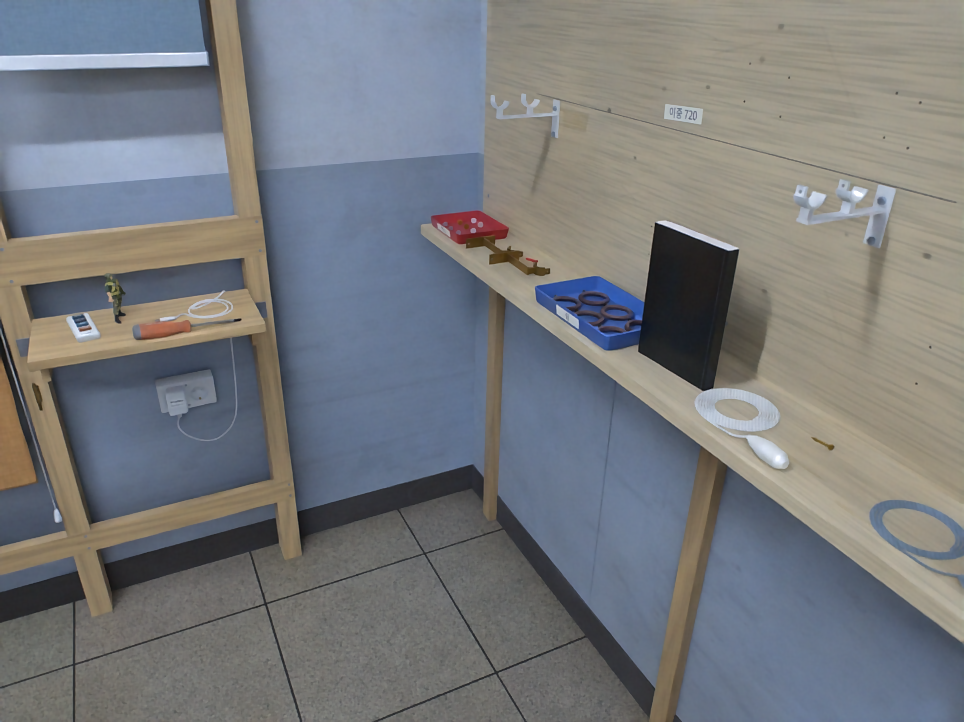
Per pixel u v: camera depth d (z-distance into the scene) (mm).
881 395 892
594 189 1352
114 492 1798
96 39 1314
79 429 1695
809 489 842
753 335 1063
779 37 928
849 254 895
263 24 1514
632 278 1298
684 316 1042
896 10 788
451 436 2201
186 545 1947
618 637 1669
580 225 1415
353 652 1747
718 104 1041
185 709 1602
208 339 1463
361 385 1985
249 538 2027
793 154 942
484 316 2004
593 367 1552
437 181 1834
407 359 2016
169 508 1805
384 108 1698
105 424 1718
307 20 1548
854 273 894
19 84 1374
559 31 1359
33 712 1588
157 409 1759
